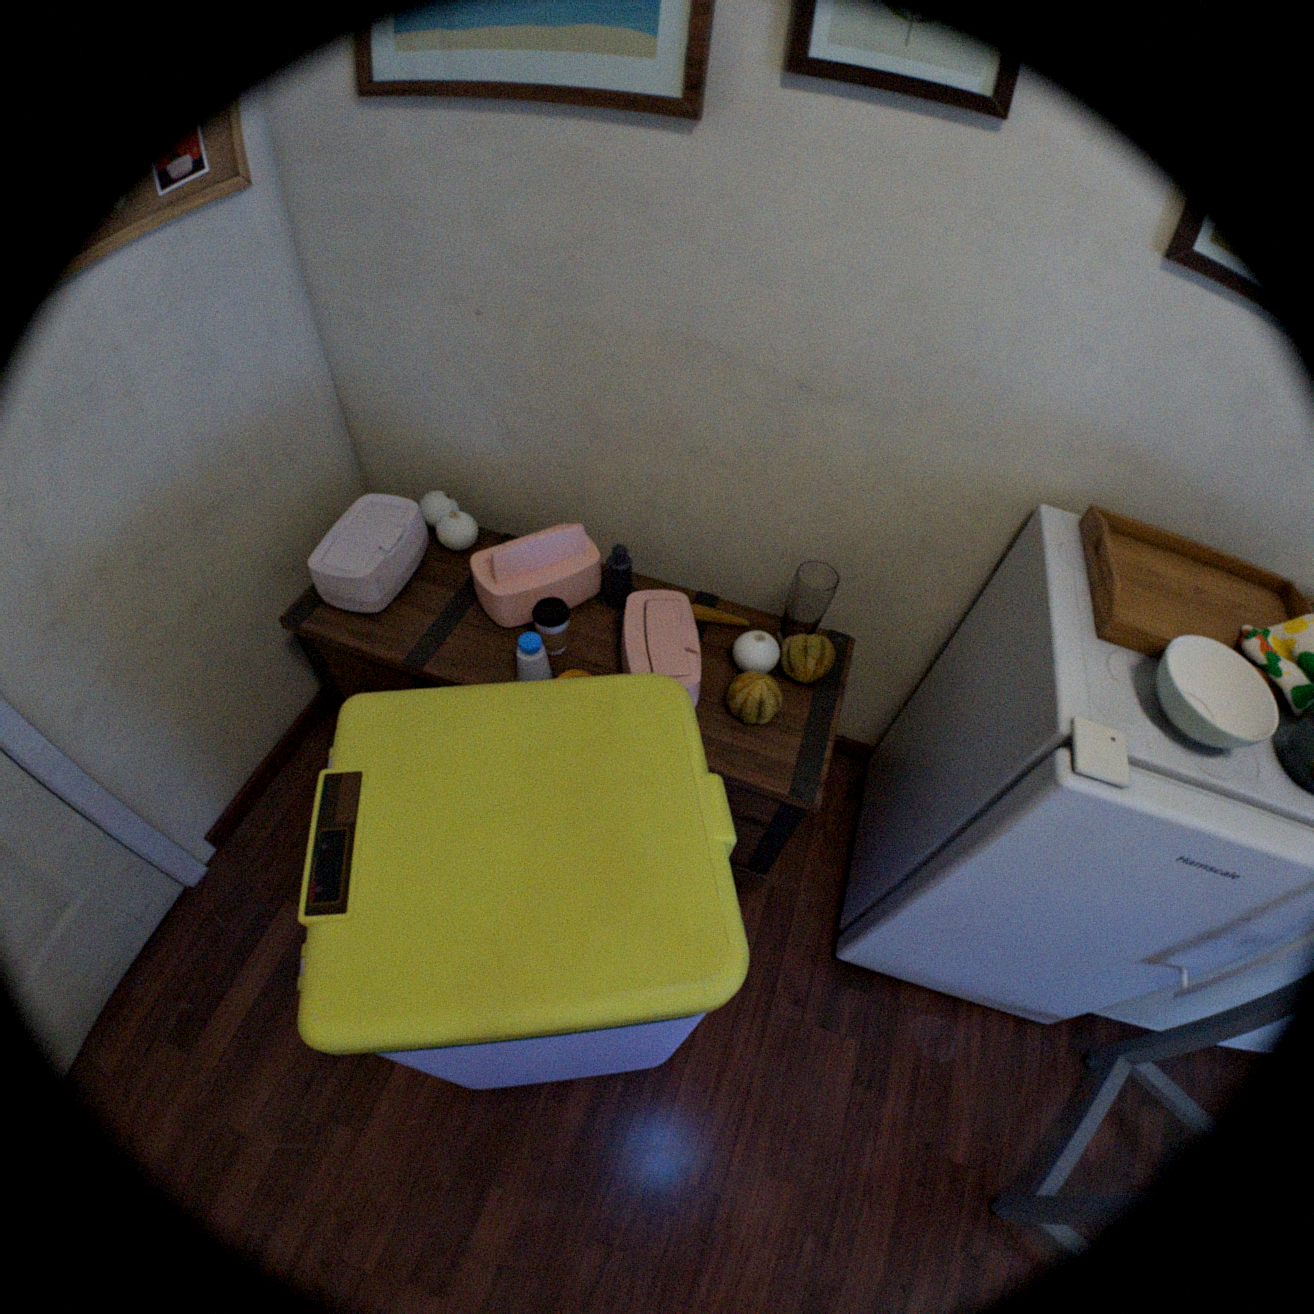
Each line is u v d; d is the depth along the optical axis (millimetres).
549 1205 1000
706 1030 1201
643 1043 789
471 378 1135
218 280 909
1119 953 869
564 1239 968
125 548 925
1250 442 756
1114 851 688
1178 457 817
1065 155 607
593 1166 1044
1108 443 844
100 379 785
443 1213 975
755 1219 1006
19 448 700
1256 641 701
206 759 1237
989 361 825
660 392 1037
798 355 915
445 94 750
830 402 953
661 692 794
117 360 800
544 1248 957
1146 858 678
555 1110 1096
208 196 806
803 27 585
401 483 1413
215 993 1154
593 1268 943
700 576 1324
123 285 757
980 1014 1243
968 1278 937
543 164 813
